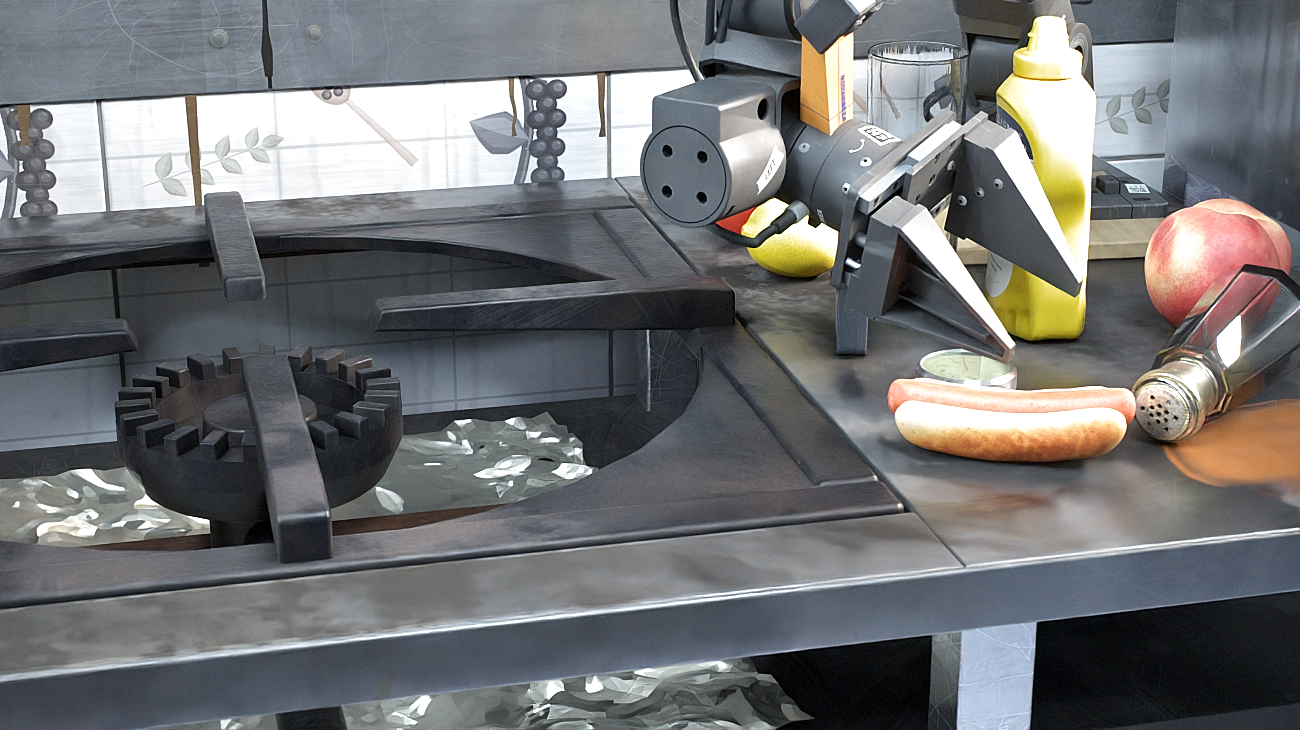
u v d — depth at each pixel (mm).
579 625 997
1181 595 1074
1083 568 1055
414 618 990
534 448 1579
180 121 1630
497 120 1689
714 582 1024
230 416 1304
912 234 1161
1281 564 1083
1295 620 1338
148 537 1446
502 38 1665
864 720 1223
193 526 1462
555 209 1608
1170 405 1164
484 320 1321
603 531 1071
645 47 1695
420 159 1684
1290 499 1114
